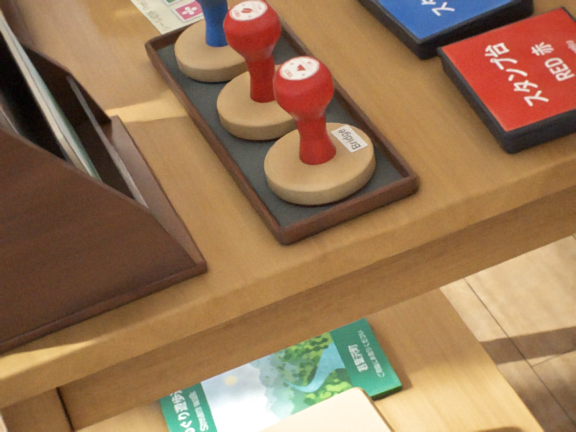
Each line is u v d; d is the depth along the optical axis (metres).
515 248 1.053
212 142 1.033
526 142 0.985
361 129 1.026
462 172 0.984
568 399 1.937
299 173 0.978
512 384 1.971
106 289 0.936
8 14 1.171
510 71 1.024
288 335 1.027
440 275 1.044
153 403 1.615
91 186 0.896
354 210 0.965
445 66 1.054
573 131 0.992
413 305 1.655
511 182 0.972
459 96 1.042
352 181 0.970
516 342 2.023
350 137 0.995
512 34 1.054
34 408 0.978
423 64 1.076
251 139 1.033
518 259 2.136
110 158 1.031
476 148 0.999
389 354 1.608
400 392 1.567
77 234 0.910
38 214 0.894
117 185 1.010
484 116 1.006
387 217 0.965
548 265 2.118
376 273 1.024
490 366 1.572
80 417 1.004
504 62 1.033
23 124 0.970
